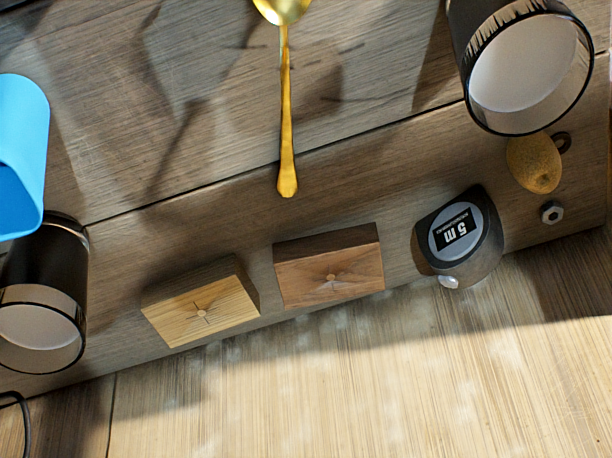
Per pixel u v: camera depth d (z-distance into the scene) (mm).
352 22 503
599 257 651
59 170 563
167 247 630
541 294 646
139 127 544
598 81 557
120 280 651
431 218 627
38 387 744
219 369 707
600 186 633
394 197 617
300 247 629
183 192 596
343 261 628
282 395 665
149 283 658
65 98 521
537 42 431
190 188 588
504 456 564
